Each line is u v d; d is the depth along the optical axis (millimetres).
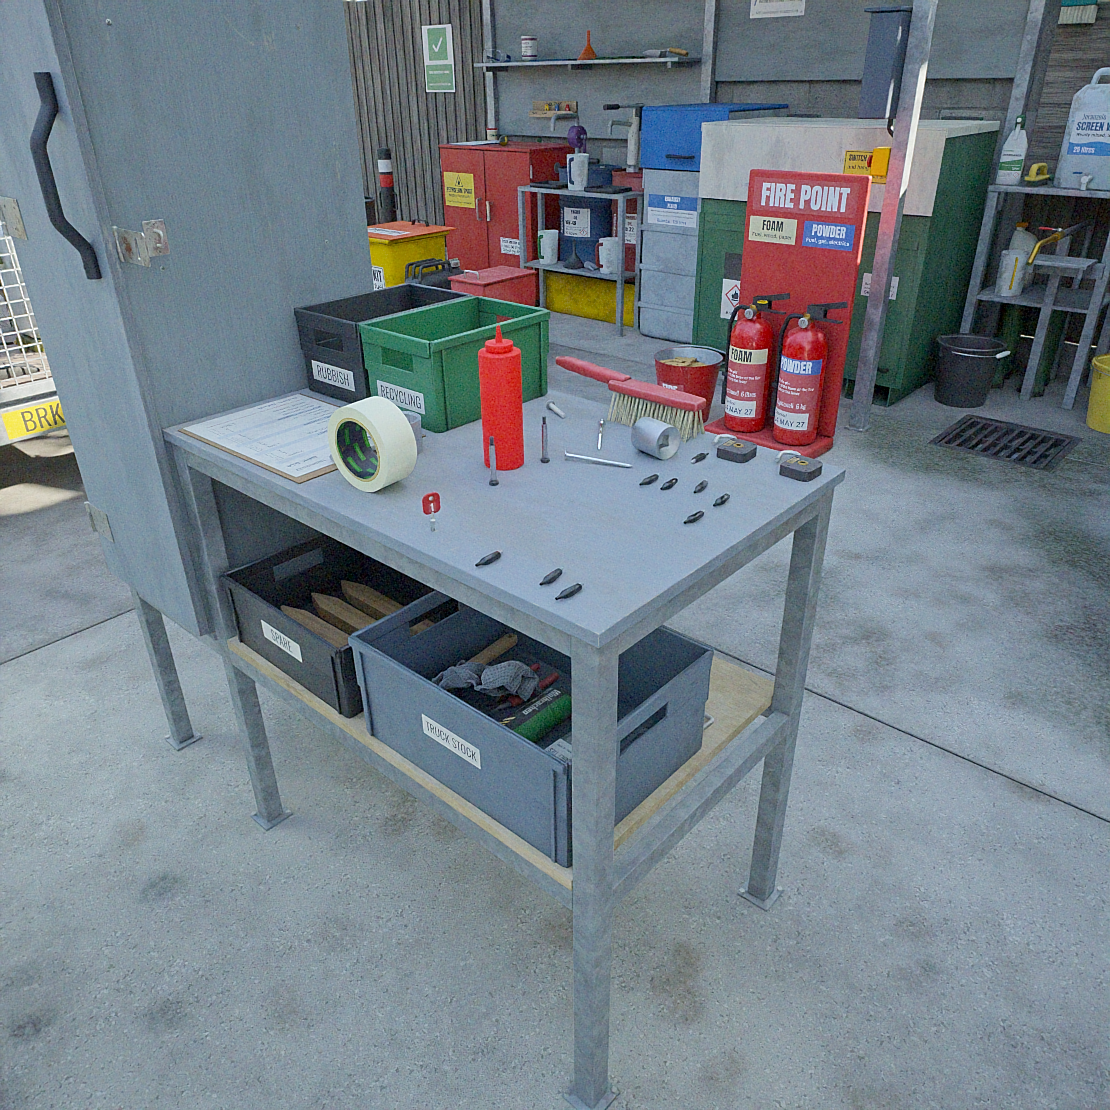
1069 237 3550
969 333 3879
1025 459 3394
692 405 1256
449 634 1378
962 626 2319
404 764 1244
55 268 1353
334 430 1133
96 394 1430
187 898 1585
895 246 3266
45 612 2451
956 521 2856
